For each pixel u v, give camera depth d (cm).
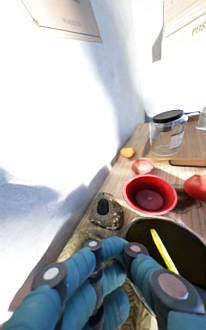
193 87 57.7
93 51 26.4
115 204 26.2
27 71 15.4
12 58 13.8
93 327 5.5
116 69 37.1
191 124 42.5
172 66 53.2
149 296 5.0
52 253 22.6
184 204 21.8
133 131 61.7
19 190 16.1
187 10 38.4
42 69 17.0
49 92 18.4
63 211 23.9
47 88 18.0
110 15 30.7
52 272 5.1
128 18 40.6
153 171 32.1
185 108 68.7
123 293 7.2
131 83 50.7
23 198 16.7
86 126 27.3
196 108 66.5
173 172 29.0
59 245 24.0
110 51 32.8
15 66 14.2
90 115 28.1
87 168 29.5
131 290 15.4
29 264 18.7
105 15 28.8
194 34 39.2
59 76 19.6
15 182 15.6
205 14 35.1
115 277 6.9
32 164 17.3
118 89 40.0
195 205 21.0
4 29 12.9
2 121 13.7
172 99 66.6
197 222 18.9
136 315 13.6
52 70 18.4
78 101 24.1
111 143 40.0
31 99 16.2
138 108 65.2
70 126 23.0
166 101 68.9
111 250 7.5
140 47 51.2
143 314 10.8
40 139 17.9
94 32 25.7
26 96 15.6
